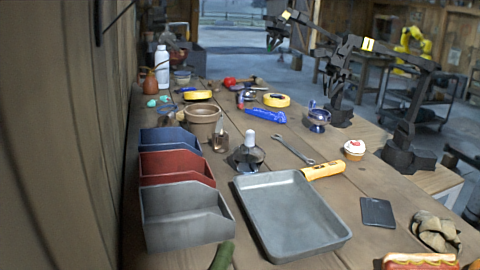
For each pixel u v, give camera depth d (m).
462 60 5.921
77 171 0.253
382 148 1.215
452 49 6.151
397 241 0.495
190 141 0.791
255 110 1.089
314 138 0.934
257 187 0.647
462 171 2.459
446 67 6.412
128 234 0.477
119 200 0.552
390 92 3.338
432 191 0.897
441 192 0.921
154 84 1.247
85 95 0.318
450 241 0.473
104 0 0.474
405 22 7.499
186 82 1.426
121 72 0.850
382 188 0.671
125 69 1.032
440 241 0.462
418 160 1.040
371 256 0.461
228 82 1.400
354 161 0.800
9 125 0.120
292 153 0.825
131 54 1.489
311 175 0.673
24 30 0.138
